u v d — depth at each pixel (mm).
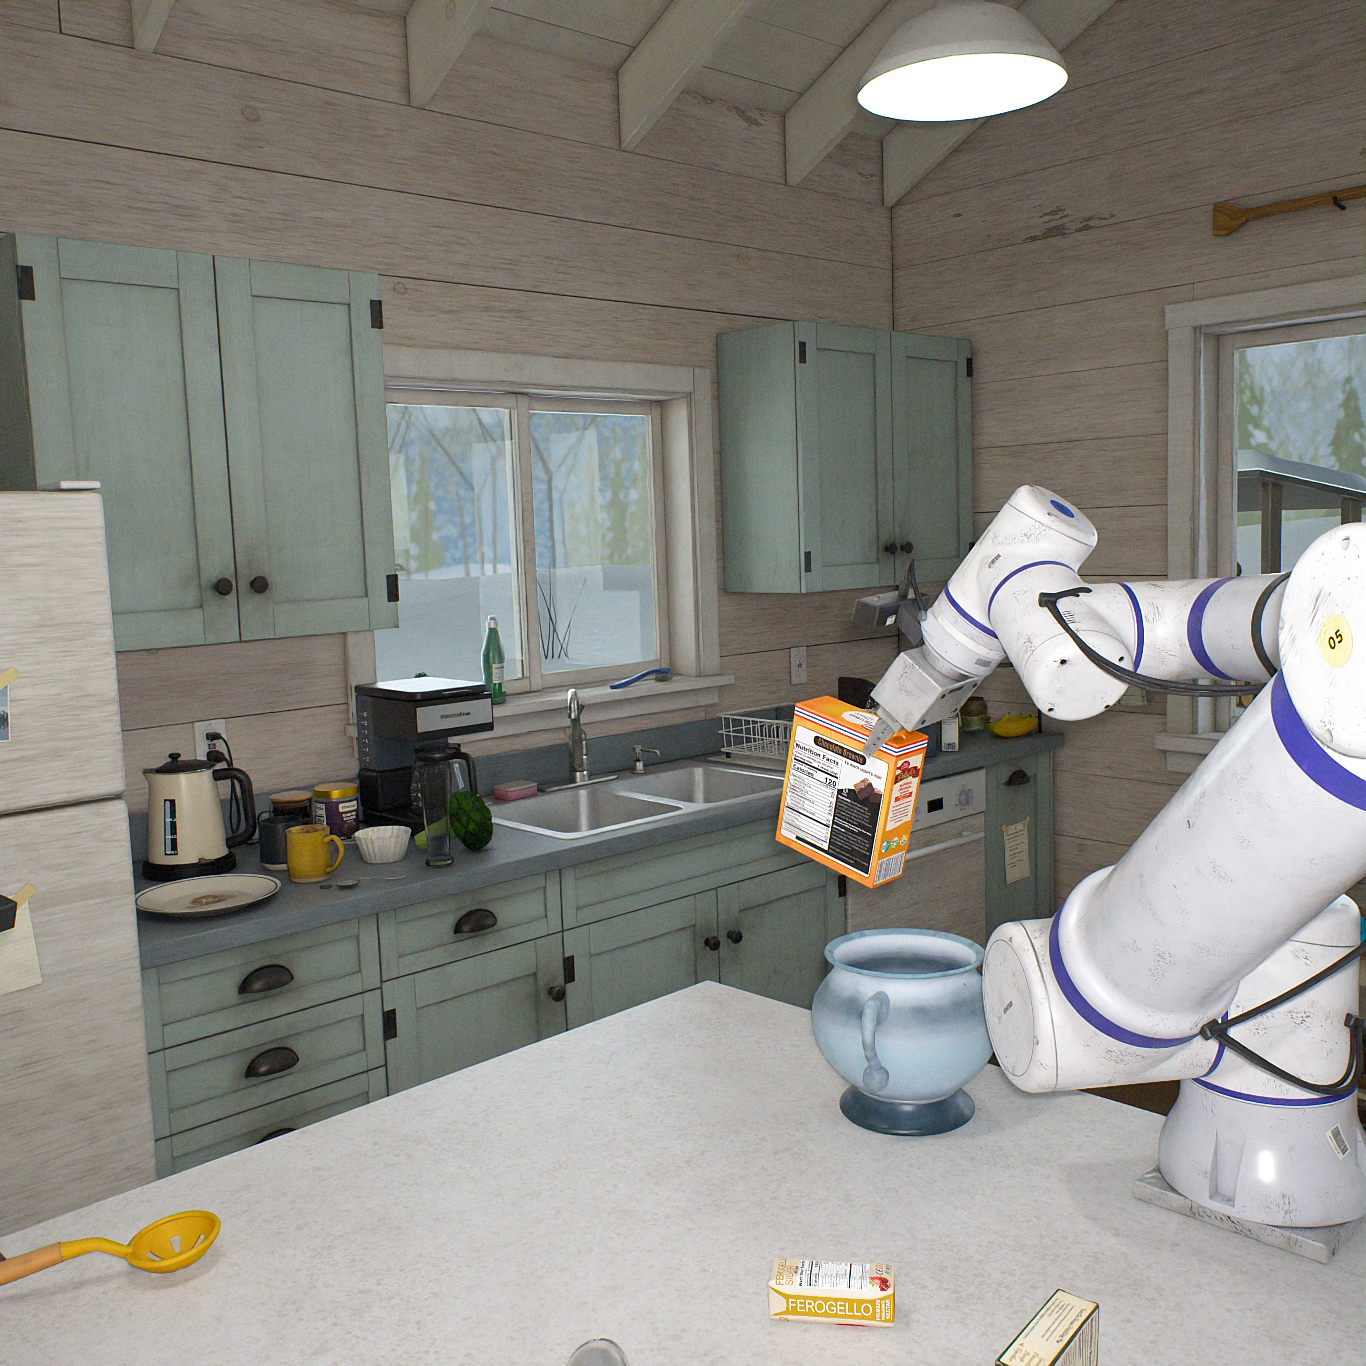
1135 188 3779
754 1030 1821
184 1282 1247
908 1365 1087
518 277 3435
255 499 2660
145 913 2445
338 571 2798
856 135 4271
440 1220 1344
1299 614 801
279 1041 2464
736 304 3955
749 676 4082
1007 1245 1261
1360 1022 1244
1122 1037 1156
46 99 2660
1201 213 3649
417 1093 1653
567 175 3519
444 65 3113
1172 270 3724
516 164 3411
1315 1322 1125
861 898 3536
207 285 2571
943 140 4176
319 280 2724
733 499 3920
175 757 2717
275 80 2973
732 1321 1156
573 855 2846
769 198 4021
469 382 3354
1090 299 3914
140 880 2689
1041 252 4014
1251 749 886
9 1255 1306
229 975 2393
